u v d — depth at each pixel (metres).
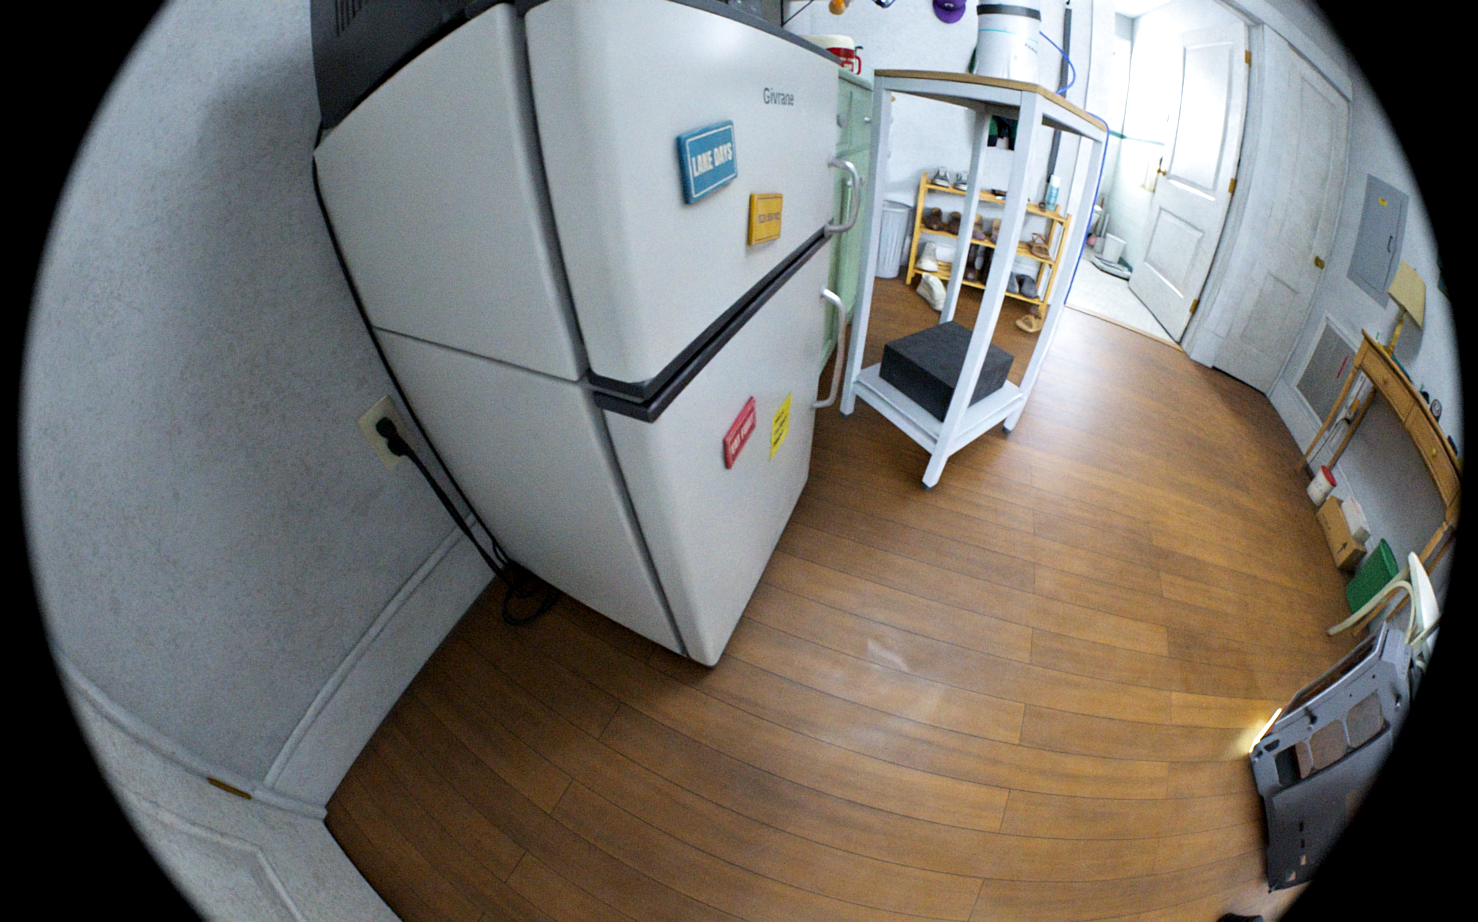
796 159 0.388
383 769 0.471
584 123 0.163
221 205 0.196
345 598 0.497
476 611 0.759
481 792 0.489
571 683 0.664
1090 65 0.996
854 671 0.677
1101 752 0.470
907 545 0.869
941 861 0.405
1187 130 1.186
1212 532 0.763
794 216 0.429
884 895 0.378
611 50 0.143
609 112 0.163
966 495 0.960
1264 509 0.766
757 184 0.326
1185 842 0.242
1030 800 0.447
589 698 0.645
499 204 0.216
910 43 1.351
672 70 0.185
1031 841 0.390
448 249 0.264
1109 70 0.957
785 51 0.289
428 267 0.290
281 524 0.382
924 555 0.847
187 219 0.154
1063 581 0.757
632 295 0.230
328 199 0.301
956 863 0.397
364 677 0.515
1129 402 1.223
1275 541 0.664
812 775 0.546
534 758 0.553
